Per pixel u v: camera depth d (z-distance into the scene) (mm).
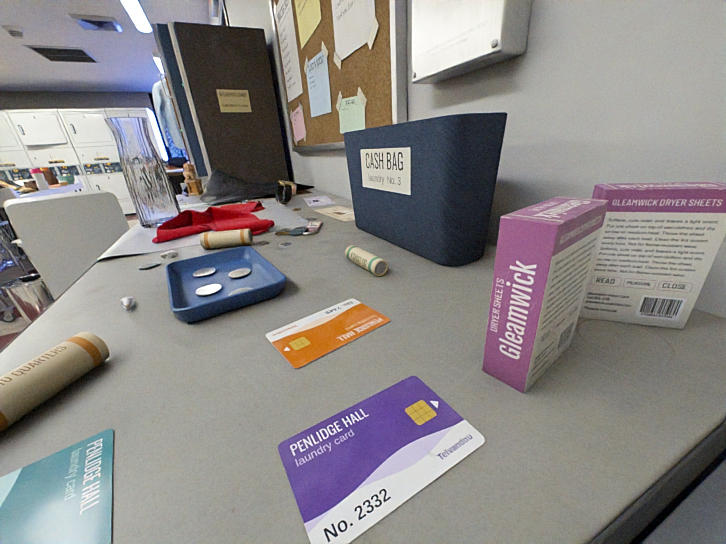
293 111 1135
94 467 140
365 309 258
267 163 1365
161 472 137
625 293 209
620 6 252
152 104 6776
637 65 251
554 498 117
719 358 179
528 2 308
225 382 188
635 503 114
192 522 117
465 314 242
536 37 317
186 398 178
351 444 143
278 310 269
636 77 253
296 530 113
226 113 1234
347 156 463
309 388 179
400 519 114
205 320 261
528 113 344
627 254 200
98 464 142
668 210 183
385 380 181
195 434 154
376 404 164
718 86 215
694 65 223
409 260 361
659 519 283
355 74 645
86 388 191
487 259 348
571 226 135
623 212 191
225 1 2059
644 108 253
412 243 372
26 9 2877
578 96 295
